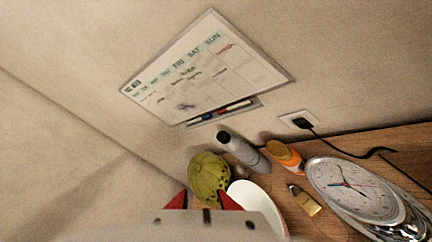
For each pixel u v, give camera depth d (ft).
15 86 2.336
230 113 1.195
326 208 0.864
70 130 2.354
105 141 2.574
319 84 1.033
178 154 2.239
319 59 0.945
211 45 1.073
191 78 1.299
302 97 1.125
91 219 1.757
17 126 1.979
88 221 1.730
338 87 1.006
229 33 0.988
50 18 1.456
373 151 0.933
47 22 1.500
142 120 2.004
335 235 0.764
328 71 0.969
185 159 2.261
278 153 1.087
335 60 0.922
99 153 2.366
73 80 1.963
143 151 2.564
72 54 1.666
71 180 1.909
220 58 1.109
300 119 1.172
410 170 0.766
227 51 1.062
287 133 1.367
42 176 1.772
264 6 0.876
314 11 0.820
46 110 2.355
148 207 2.224
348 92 1.004
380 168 0.862
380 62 0.859
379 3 0.728
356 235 0.725
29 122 2.096
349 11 0.777
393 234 0.633
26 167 1.745
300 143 1.281
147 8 1.100
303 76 1.035
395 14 0.732
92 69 1.709
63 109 2.537
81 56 1.638
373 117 1.048
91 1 1.210
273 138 1.456
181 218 0.290
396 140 0.919
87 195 1.896
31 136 1.992
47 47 1.732
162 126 1.938
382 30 0.779
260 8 0.887
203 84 1.296
